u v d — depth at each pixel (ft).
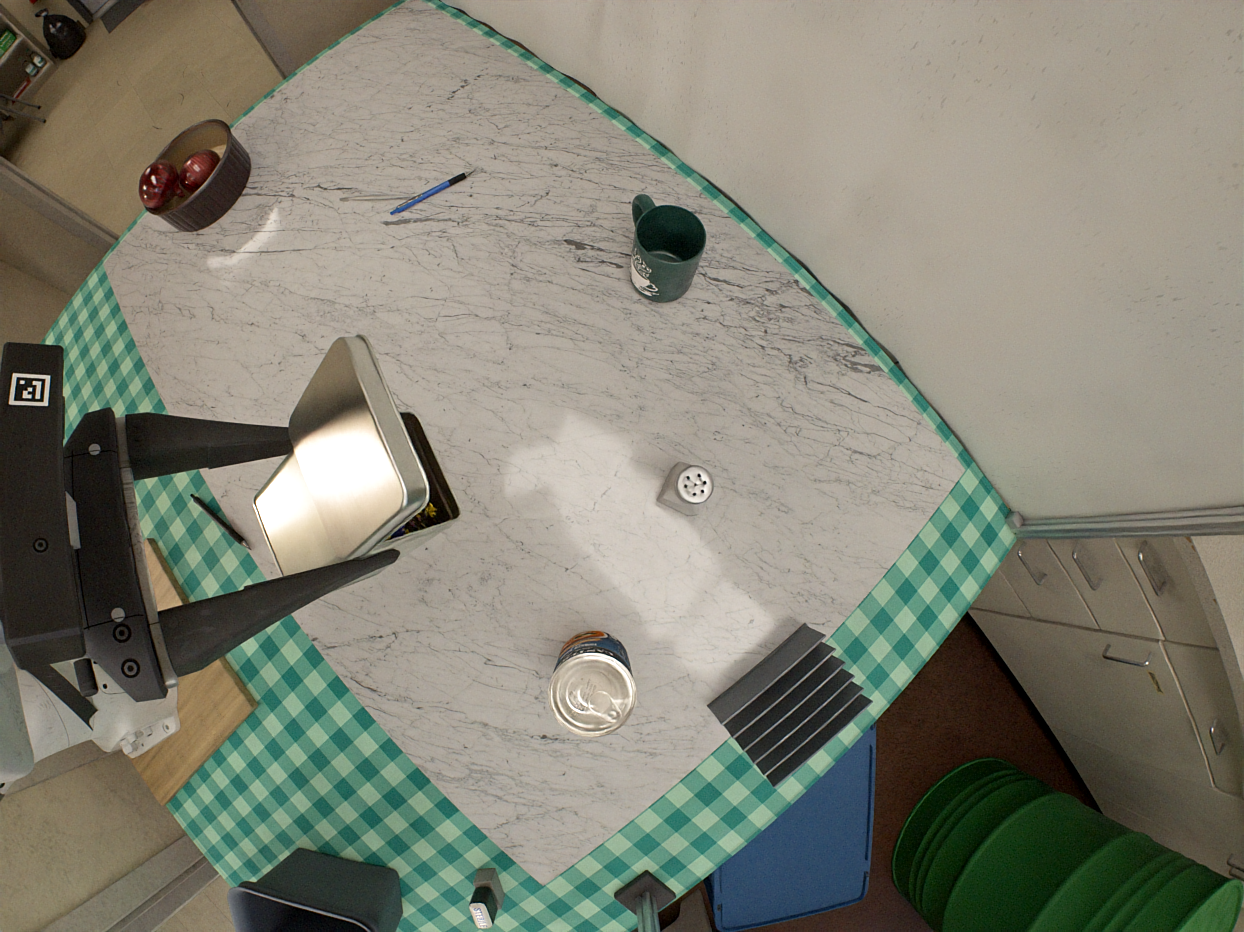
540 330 1.990
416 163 2.097
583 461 1.929
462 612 1.865
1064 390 1.279
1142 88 0.517
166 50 5.216
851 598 1.864
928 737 4.032
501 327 1.992
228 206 2.060
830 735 1.633
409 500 0.597
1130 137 0.618
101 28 5.524
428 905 1.712
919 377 1.905
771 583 1.874
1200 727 1.719
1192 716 1.783
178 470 0.696
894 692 1.818
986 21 0.711
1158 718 2.092
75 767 1.558
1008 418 1.603
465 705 1.823
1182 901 1.240
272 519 0.883
